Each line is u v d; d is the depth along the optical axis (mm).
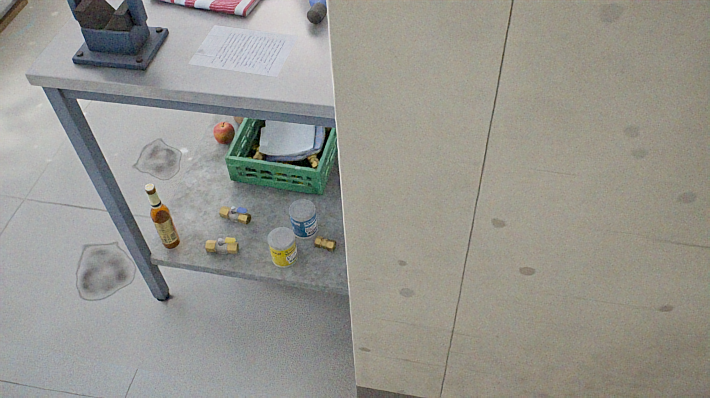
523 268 993
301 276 1633
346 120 822
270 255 1679
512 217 904
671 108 704
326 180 1810
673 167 770
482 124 780
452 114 777
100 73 1165
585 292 1010
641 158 770
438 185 883
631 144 756
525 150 799
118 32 1138
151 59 1180
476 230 944
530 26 661
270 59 1172
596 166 795
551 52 680
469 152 822
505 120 768
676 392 1206
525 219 902
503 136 788
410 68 736
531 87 722
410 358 1316
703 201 804
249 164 1761
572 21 647
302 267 1650
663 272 931
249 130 1989
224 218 1765
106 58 1171
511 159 816
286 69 1152
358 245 1035
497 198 879
